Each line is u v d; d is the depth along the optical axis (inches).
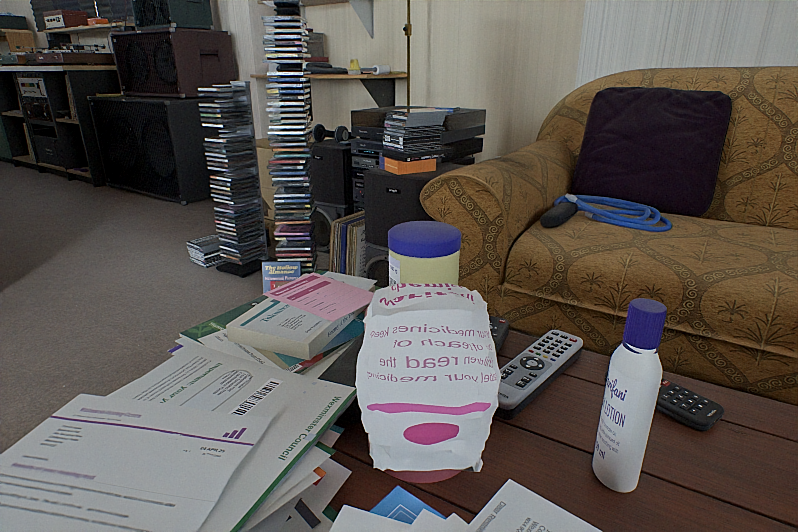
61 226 109.39
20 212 120.32
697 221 56.05
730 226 54.12
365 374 14.82
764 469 18.88
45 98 147.68
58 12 159.88
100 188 144.35
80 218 115.23
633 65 80.10
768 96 58.71
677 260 44.38
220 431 17.84
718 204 61.01
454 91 114.37
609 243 48.23
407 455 15.11
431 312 15.06
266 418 18.42
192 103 120.92
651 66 78.71
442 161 72.21
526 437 20.59
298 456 16.79
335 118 137.42
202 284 79.54
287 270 68.61
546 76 101.60
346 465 19.16
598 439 18.19
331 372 22.25
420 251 24.66
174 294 76.05
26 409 50.40
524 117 106.78
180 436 17.51
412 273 25.26
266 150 93.73
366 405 14.80
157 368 21.86
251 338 25.72
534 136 106.77
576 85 85.98
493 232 50.46
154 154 130.91
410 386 14.63
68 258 90.78
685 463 19.19
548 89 102.14
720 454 19.63
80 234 104.01
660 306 15.94
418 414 14.73
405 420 14.78
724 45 72.63
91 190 142.00
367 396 14.82
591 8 81.11
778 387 40.22
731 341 40.76
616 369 16.72
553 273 47.84
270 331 25.34
